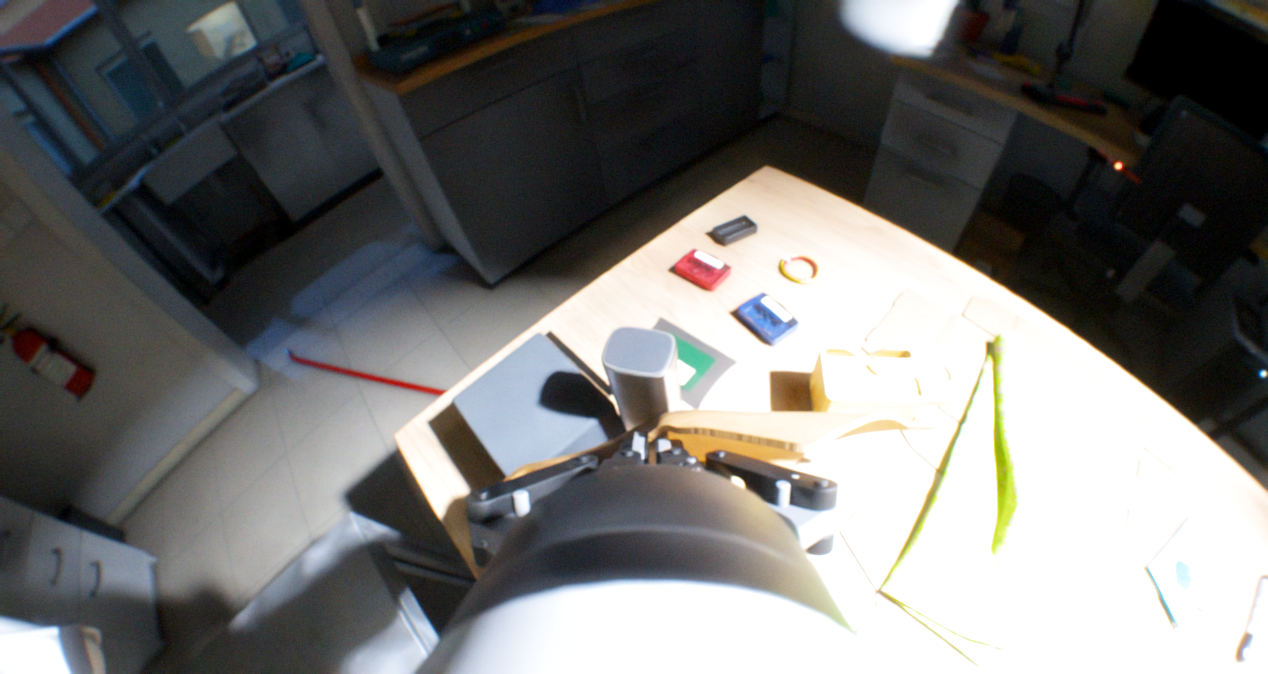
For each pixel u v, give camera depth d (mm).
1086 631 236
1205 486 274
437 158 1122
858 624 292
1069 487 312
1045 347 414
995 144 1044
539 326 511
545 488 145
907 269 510
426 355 1489
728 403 426
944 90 1064
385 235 2018
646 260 560
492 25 1024
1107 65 936
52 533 623
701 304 506
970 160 1145
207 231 2079
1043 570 277
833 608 50
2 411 606
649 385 284
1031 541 281
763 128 2241
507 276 1672
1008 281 1427
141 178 1361
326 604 386
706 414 206
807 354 450
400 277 1784
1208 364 812
